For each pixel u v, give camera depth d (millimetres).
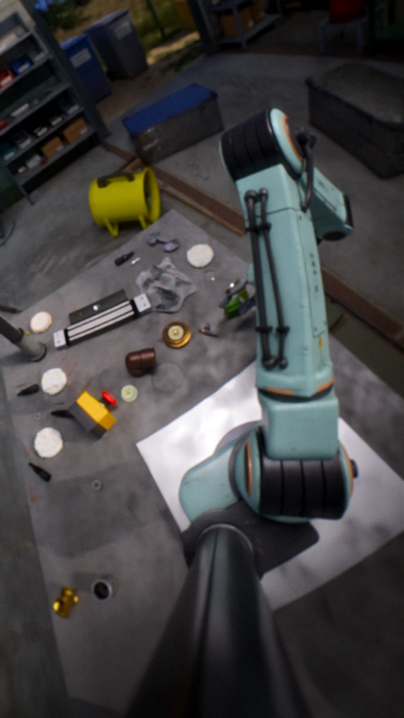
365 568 125
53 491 465
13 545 930
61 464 502
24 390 682
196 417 406
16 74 2477
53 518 421
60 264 2188
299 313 145
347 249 870
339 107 1032
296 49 1903
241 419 352
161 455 397
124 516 360
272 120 166
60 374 661
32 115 2886
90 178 2751
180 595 74
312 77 1210
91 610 262
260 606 52
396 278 650
